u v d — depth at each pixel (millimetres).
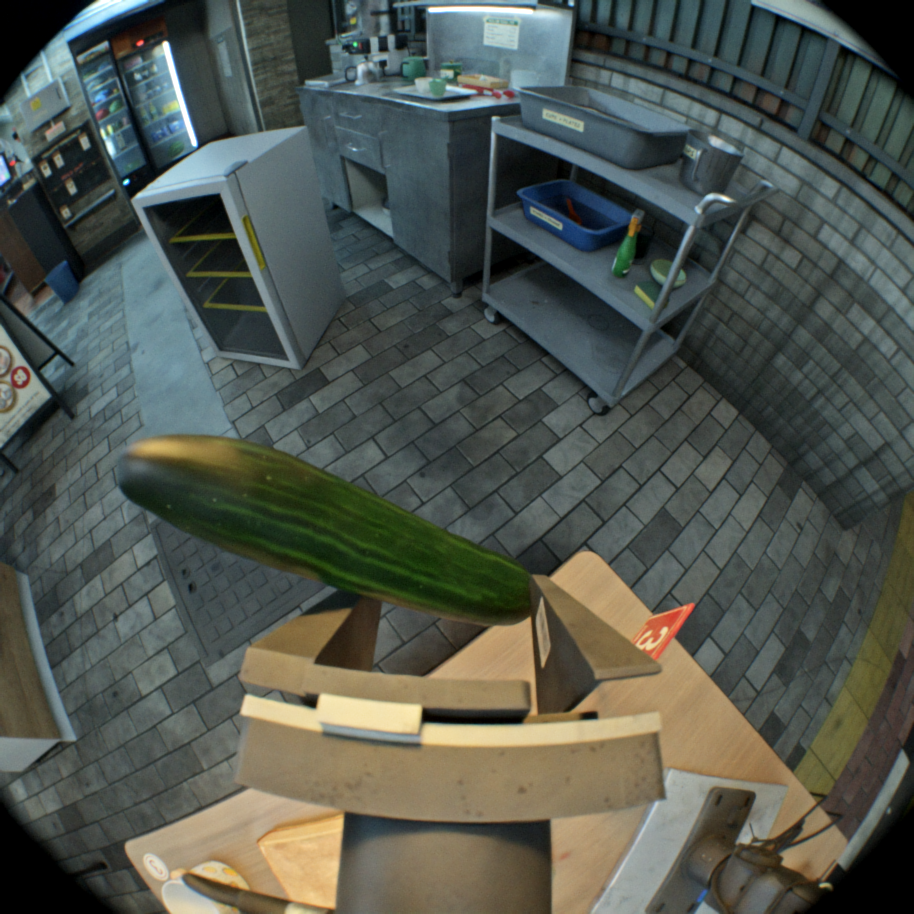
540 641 148
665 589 1142
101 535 1187
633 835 282
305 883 222
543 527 1252
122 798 695
